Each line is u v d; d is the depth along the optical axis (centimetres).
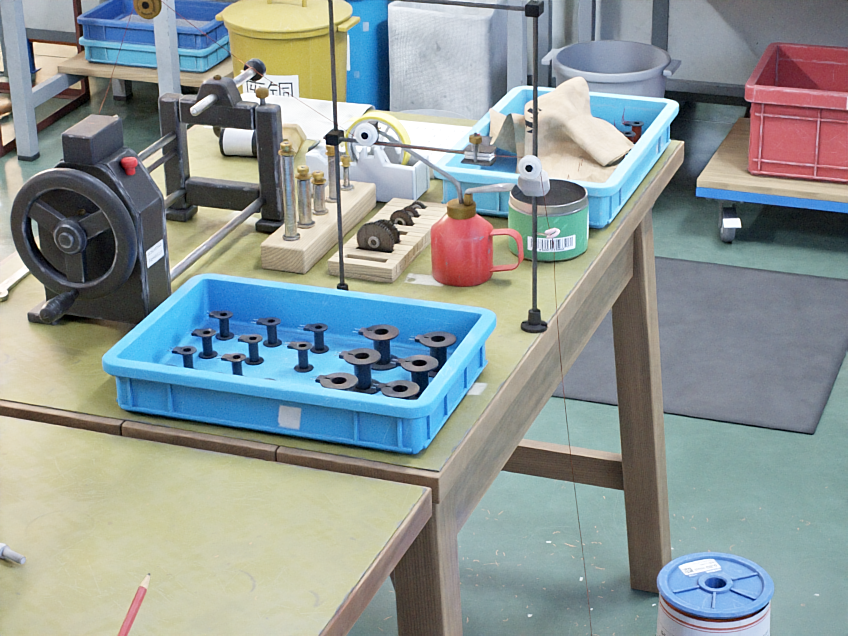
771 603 303.1
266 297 221.9
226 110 248.5
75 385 213.8
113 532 185.2
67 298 218.2
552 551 318.2
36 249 221.7
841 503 330.3
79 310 226.9
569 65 451.7
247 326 223.9
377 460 197.0
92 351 221.5
